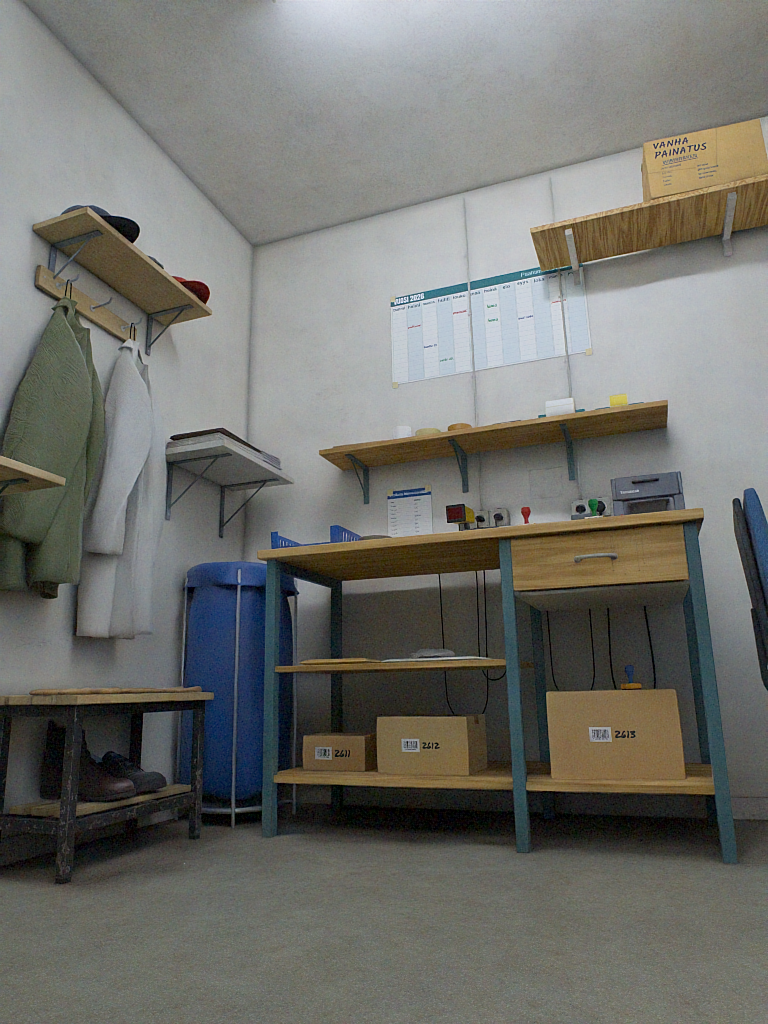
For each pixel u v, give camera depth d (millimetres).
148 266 2359
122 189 2593
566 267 2888
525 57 2462
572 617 2574
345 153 2903
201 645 2469
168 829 2294
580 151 2912
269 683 2263
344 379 3152
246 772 2368
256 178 3035
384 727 2233
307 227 3372
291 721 2876
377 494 2967
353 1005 996
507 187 3076
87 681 2185
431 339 3037
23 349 2083
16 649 1950
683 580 1912
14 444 1940
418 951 1198
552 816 2349
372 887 1592
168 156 2894
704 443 2545
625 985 1039
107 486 2180
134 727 2295
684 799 2310
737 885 1527
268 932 1306
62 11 2247
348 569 2591
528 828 1899
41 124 2237
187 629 2693
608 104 2671
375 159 2940
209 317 3069
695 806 2294
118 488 2182
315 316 3286
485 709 2611
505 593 2058
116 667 2312
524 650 2609
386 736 2223
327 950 1211
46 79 2276
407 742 2192
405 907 1442
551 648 2576
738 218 2569
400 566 2549
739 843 1917
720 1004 965
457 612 2731
